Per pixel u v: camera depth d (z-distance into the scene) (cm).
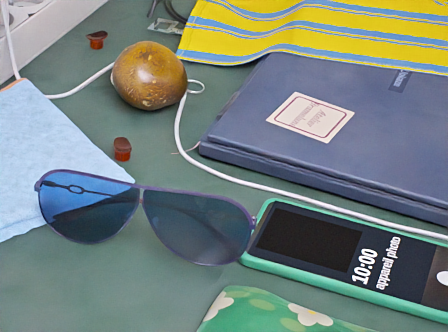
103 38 88.2
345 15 92.7
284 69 83.9
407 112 80.0
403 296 64.5
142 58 78.9
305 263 66.3
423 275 66.3
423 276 66.2
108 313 62.1
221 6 94.7
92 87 83.4
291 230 68.9
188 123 80.2
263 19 95.2
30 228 67.7
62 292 63.3
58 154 73.8
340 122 77.9
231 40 90.1
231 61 87.8
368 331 61.9
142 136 78.2
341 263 66.5
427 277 66.2
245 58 87.7
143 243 67.8
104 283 64.3
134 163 75.2
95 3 93.9
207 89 84.7
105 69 85.4
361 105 80.3
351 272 65.9
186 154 76.2
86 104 81.2
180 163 75.7
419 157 74.9
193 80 85.1
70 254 66.3
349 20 91.9
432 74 85.3
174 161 75.8
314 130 76.6
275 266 65.9
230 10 94.8
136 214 70.3
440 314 63.5
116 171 72.3
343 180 72.9
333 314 63.8
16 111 77.9
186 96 83.5
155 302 63.3
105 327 61.1
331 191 73.6
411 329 63.3
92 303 62.7
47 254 66.1
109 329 61.0
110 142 77.1
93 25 92.1
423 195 71.1
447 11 94.9
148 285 64.5
